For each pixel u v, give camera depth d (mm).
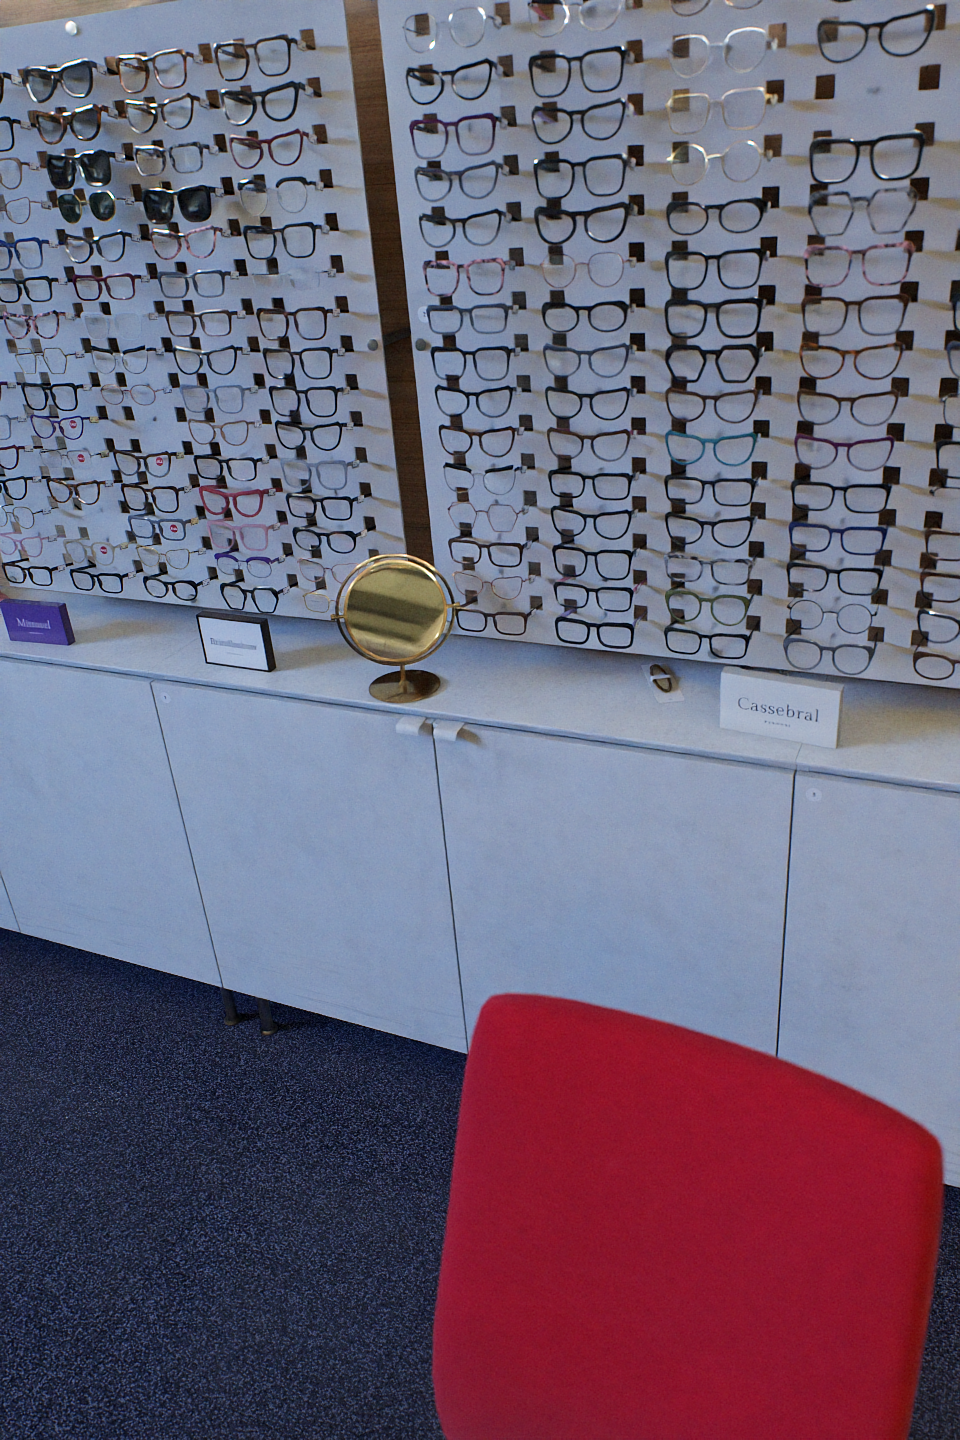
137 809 2312
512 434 1716
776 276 1516
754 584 1855
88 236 2078
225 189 1782
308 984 2344
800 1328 997
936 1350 1801
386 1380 1827
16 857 2571
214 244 1776
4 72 1801
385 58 1596
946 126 1361
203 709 2097
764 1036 1901
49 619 2237
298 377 1893
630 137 1511
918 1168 931
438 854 2019
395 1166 2207
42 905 2618
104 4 1858
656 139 1499
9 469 2178
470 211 1646
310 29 1739
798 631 1862
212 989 2718
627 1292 1087
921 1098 1825
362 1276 1998
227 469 1965
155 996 2711
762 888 1764
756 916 1794
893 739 1672
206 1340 1914
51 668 2221
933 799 1576
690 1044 1055
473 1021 2186
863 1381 970
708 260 1542
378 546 1984
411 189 1667
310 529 1953
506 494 1833
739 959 1847
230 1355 1886
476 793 1916
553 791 1846
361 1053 2488
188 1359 1886
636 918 1898
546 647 2065
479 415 1789
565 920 1966
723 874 1782
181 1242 2091
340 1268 2016
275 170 1741
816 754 1651
